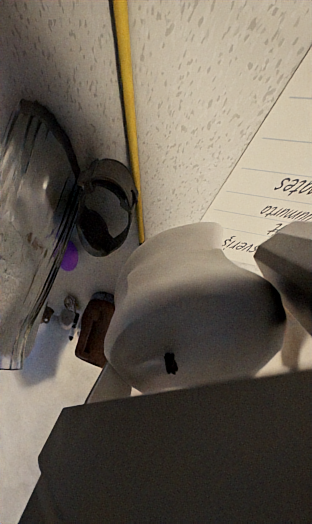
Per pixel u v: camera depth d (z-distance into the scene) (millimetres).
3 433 768
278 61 65
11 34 81
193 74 74
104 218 162
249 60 67
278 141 82
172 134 93
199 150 95
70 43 78
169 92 81
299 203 101
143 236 162
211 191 112
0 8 75
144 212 142
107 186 110
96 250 157
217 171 101
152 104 86
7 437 753
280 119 76
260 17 59
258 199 106
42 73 89
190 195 118
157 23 66
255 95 73
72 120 103
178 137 94
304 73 65
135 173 113
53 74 88
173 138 95
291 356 423
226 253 150
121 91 85
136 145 101
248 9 58
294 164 87
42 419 695
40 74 90
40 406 711
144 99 85
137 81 81
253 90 72
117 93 87
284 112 74
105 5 67
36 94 98
